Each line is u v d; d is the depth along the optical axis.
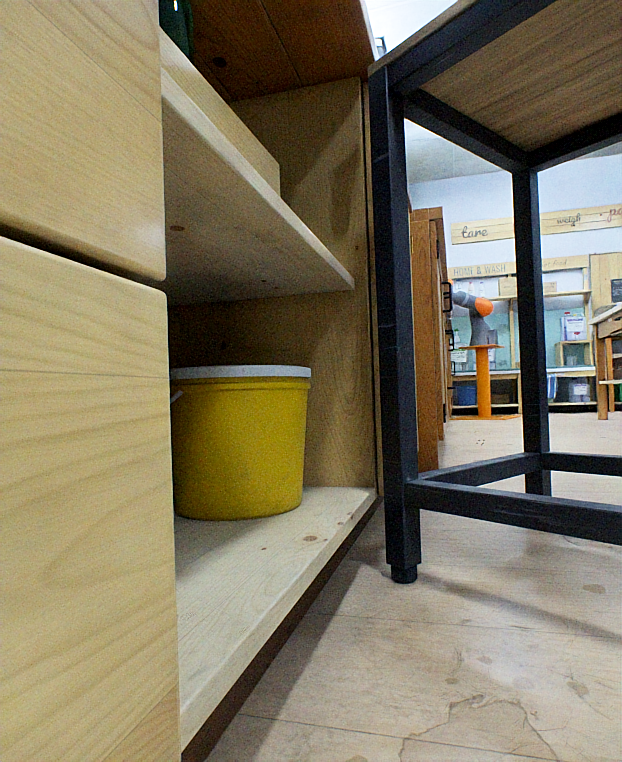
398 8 3.231
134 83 0.177
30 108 0.132
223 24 0.665
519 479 1.393
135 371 0.172
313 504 0.661
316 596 0.618
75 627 0.141
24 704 0.123
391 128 0.663
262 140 0.823
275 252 0.566
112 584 0.156
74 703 0.139
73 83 0.148
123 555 0.162
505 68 0.677
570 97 0.749
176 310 0.863
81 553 0.144
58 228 0.140
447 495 0.599
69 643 0.138
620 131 0.796
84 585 0.145
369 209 0.788
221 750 0.355
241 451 0.580
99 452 0.153
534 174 0.924
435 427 1.537
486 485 1.322
